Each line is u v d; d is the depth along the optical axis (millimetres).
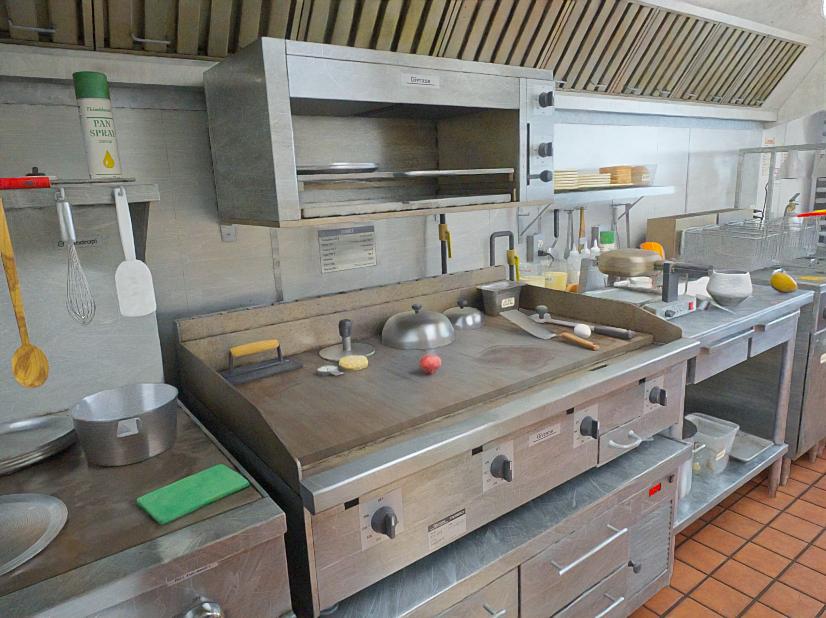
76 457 1072
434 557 1221
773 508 2345
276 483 1031
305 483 926
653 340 1700
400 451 1021
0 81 1281
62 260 1264
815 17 2782
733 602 1848
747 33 2683
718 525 2250
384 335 1724
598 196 2254
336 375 1446
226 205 1466
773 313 2010
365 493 961
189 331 1483
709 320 1850
